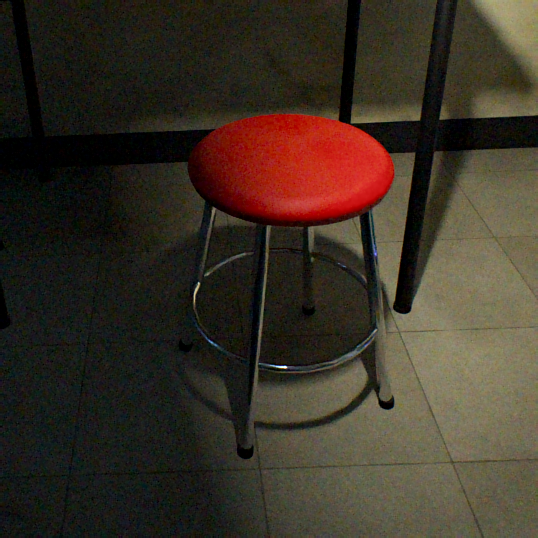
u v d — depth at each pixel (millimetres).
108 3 1824
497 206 1779
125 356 1382
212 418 1241
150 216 1810
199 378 1323
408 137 2016
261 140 1123
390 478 1122
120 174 2006
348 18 1767
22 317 1495
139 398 1288
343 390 1283
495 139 2020
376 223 1738
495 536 1031
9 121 1988
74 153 2036
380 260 1609
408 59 1903
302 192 985
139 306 1509
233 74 1922
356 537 1039
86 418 1254
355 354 1120
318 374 1319
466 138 2018
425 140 1258
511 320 1421
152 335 1430
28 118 1984
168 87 1940
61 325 1468
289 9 1834
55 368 1362
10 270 1639
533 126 2001
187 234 1733
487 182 1880
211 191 1025
